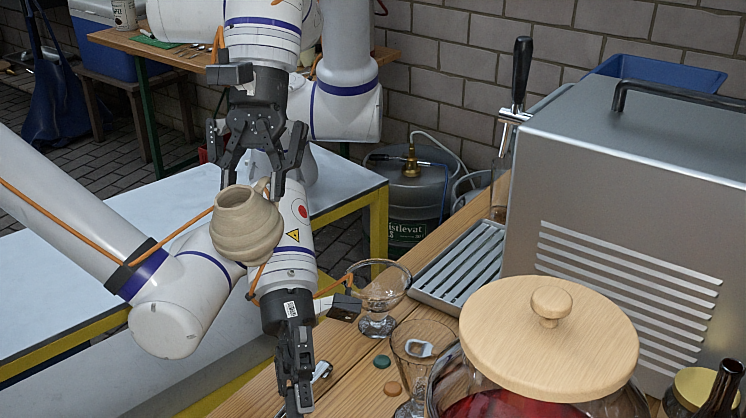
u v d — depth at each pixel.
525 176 1.011
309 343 0.861
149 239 0.919
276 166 0.853
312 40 1.030
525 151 0.994
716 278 0.898
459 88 2.598
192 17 0.967
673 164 0.878
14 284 1.455
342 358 1.135
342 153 2.917
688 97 0.961
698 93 0.955
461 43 2.515
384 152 2.740
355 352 1.148
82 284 1.455
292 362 0.874
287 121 0.861
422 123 2.775
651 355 1.006
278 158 0.854
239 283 2.059
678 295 0.939
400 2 2.599
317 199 1.777
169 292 0.887
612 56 2.007
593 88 1.121
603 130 0.972
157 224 1.668
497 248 1.382
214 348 1.809
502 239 1.426
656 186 0.896
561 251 1.027
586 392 0.490
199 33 0.984
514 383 0.498
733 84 2.016
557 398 0.492
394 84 2.779
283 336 0.919
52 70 3.481
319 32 1.037
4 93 4.339
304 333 0.863
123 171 3.396
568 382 0.494
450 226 1.498
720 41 1.989
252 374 1.865
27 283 1.458
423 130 2.786
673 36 2.061
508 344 0.526
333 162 1.966
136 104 3.315
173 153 3.578
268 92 0.845
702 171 0.861
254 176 1.814
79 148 3.629
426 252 1.409
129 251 0.889
